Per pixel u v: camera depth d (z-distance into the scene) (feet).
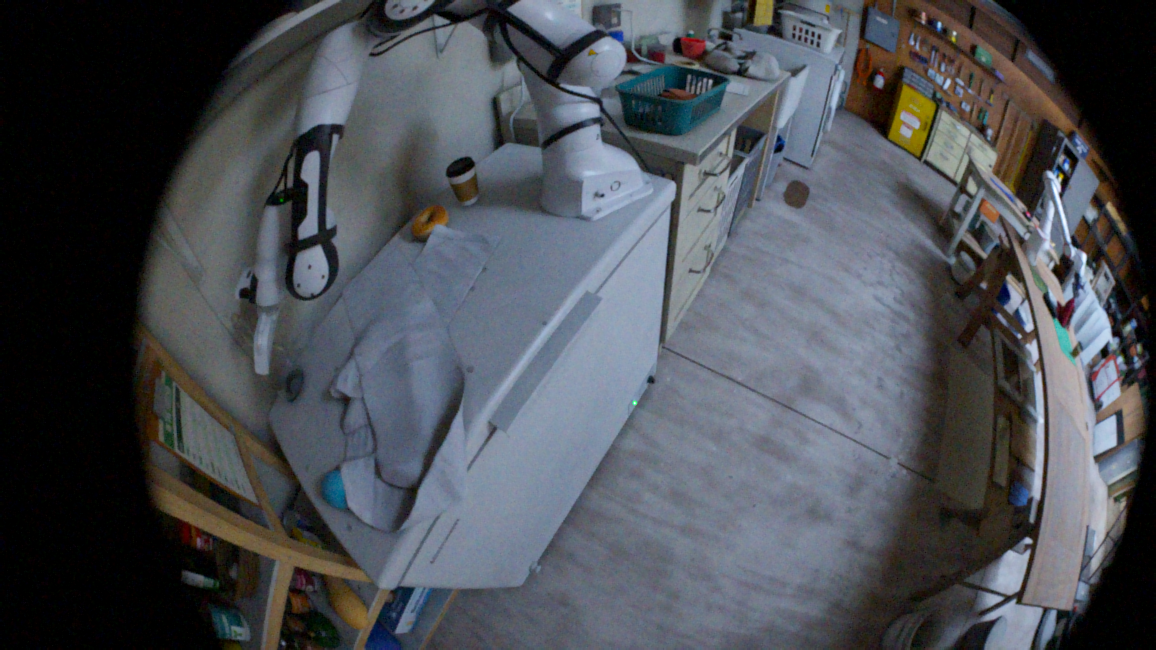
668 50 4.222
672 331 4.840
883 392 4.897
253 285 1.022
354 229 2.231
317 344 1.906
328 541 2.081
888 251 6.371
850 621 3.355
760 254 6.063
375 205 2.320
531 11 1.051
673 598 3.686
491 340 1.922
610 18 2.985
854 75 8.905
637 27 3.714
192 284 0.690
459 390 1.748
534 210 2.410
